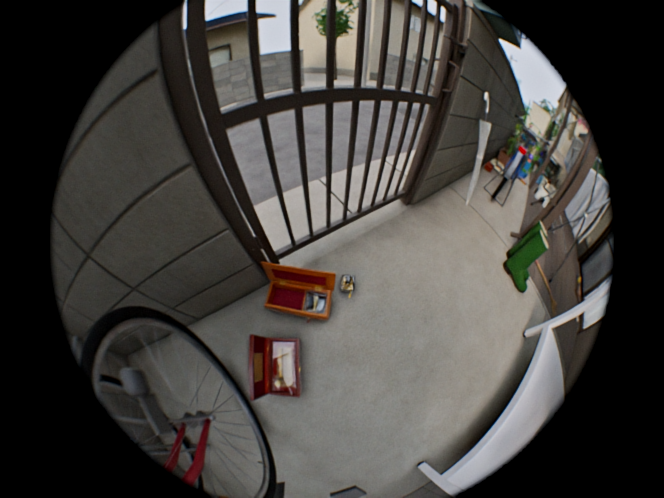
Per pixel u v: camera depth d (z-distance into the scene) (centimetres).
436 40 22.6
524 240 65.8
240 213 42.9
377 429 39.9
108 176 11.0
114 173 11.9
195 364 49.8
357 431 39.9
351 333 63.6
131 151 12.9
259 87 23.3
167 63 7.6
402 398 47.3
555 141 64.4
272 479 13.2
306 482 20.7
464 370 50.0
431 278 76.1
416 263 80.5
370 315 67.6
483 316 63.2
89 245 11.3
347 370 55.4
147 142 14.5
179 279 39.8
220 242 41.7
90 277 12.9
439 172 88.4
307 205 58.1
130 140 11.5
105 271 17.7
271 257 66.5
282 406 45.8
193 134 21.3
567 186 29.9
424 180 85.8
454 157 85.3
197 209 31.0
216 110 21.6
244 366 53.6
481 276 75.5
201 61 12.1
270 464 20.1
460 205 105.3
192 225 32.6
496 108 66.1
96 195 9.9
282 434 37.9
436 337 60.8
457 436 29.0
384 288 73.9
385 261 81.1
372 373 54.5
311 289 65.4
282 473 23.4
